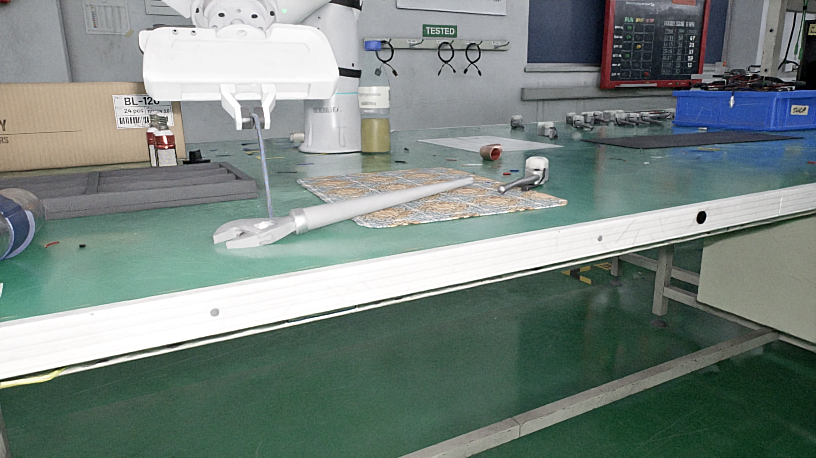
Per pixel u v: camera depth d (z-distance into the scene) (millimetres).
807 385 1744
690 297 2031
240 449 1479
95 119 1024
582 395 1403
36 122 979
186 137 3258
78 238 539
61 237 543
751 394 1699
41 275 434
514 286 2623
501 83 4218
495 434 1258
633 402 1667
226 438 1526
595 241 568
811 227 1241
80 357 363
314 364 1921
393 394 1729
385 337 2117
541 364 1898
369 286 454
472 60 4056
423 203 662
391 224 566
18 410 1674
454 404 1670
